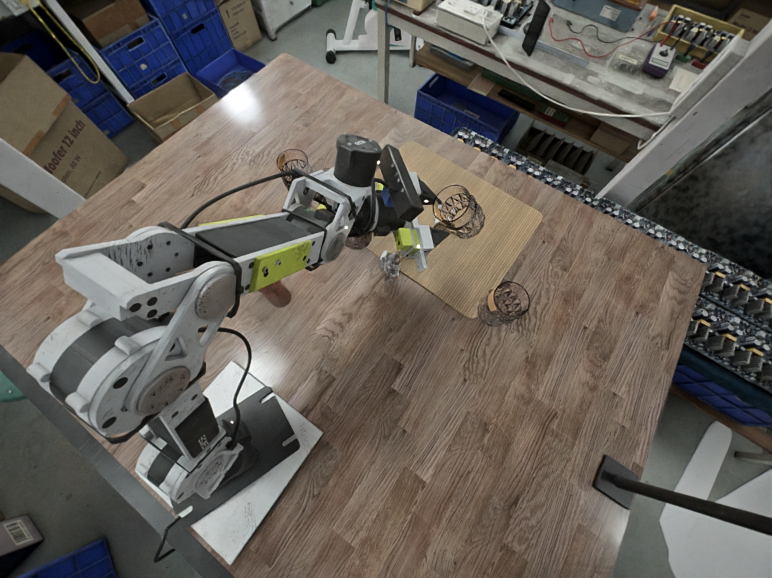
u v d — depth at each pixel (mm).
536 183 785
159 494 504
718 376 1036
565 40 1278
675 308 663
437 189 765
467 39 1265
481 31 1213
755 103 2286
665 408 1452
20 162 898
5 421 1368
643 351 626
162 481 357
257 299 649
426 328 634
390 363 605
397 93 2238
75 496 1268
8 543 1116
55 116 1493
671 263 705
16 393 978
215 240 273
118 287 189
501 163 808
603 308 659
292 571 480
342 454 543
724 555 1238
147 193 746
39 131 1436
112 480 523
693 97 915
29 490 1272
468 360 611
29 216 1772
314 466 535
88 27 1627
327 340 619
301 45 2424
